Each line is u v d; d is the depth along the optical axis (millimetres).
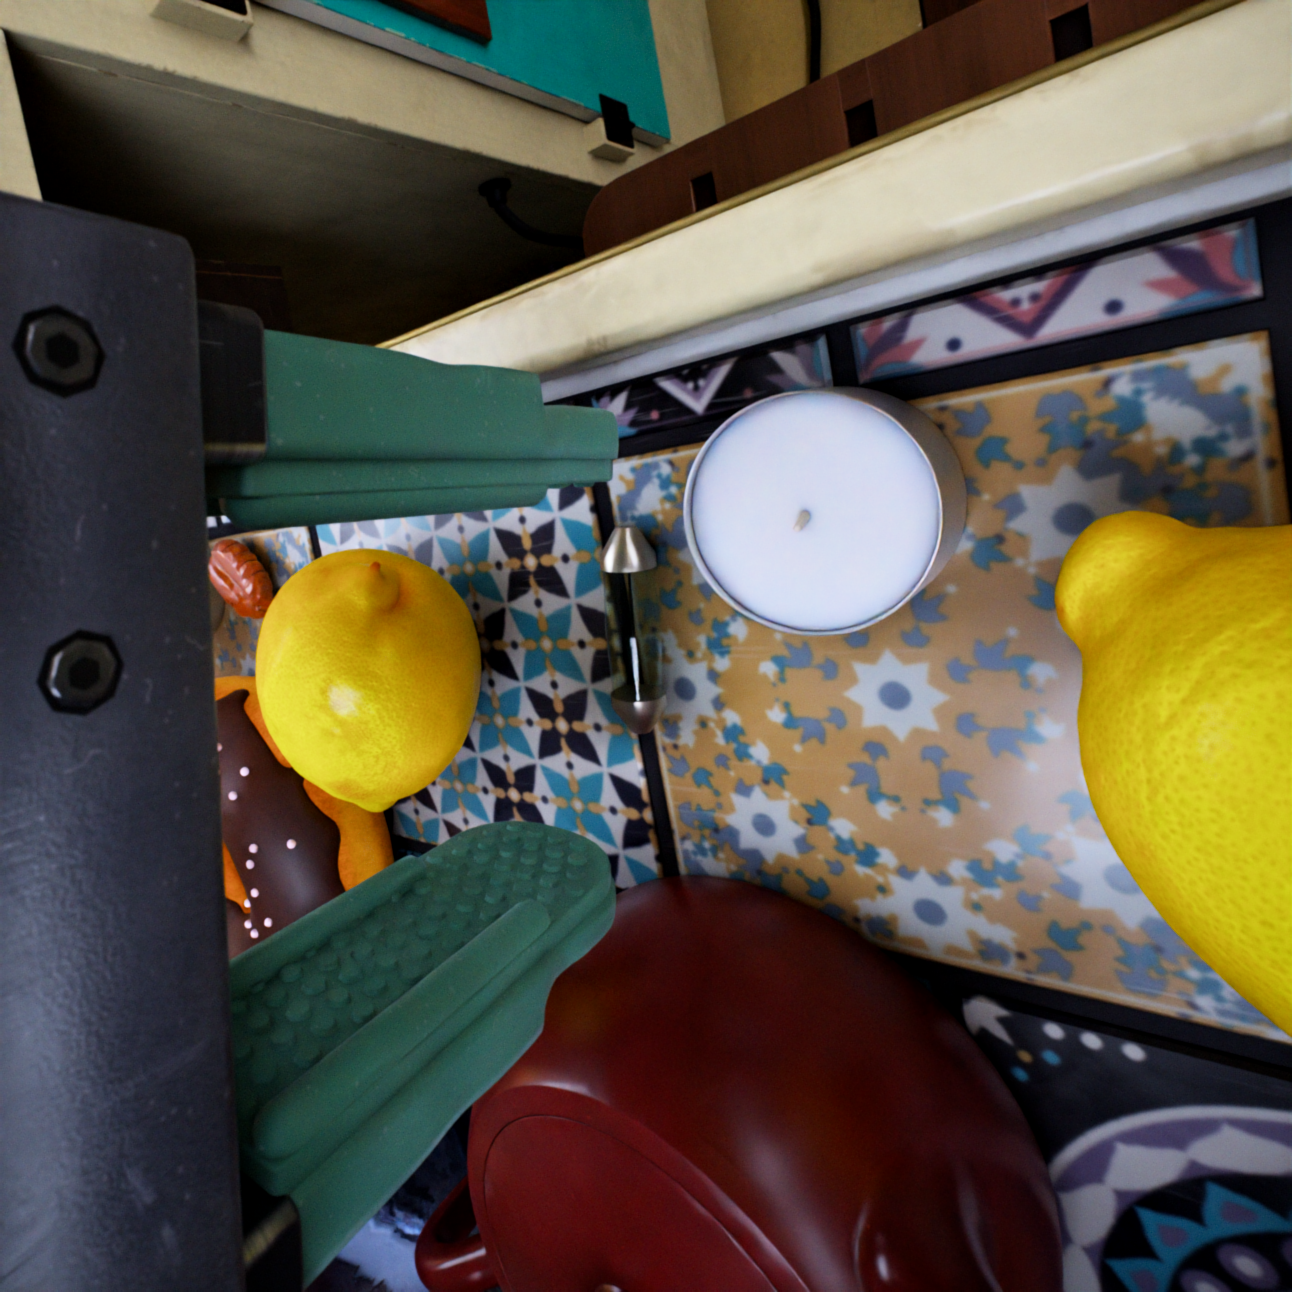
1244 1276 116
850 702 138
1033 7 329
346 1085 80
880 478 115
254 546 255
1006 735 123
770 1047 122
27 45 386
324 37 511
